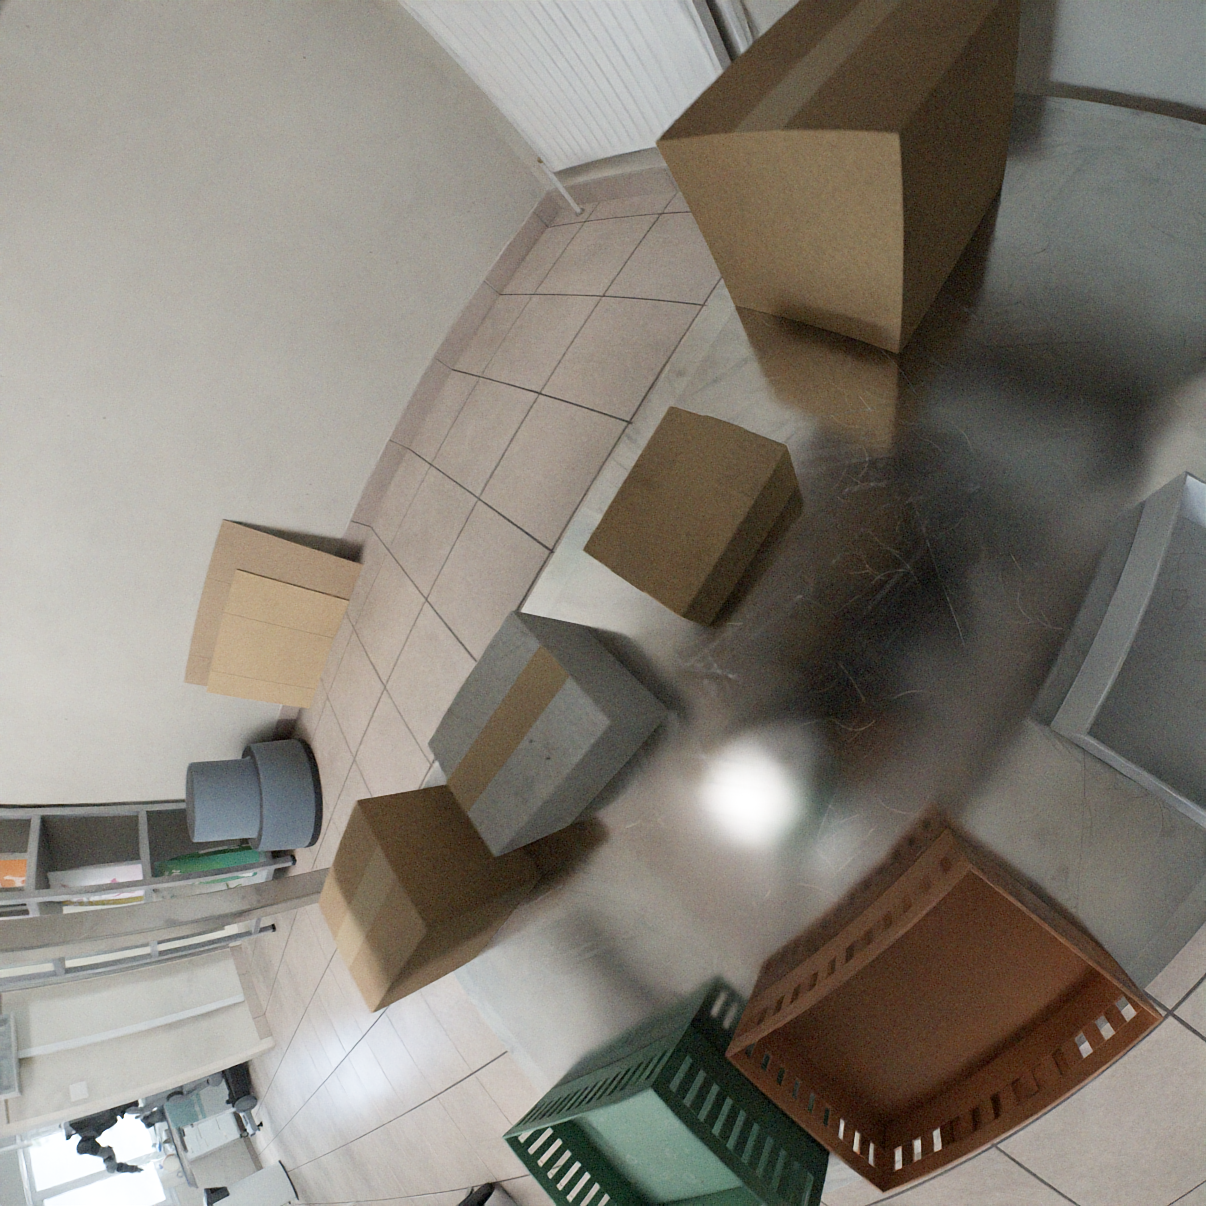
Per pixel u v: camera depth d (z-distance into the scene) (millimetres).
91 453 642
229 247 638
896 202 172
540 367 952
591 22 400
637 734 350
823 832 280
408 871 334
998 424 249
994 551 244
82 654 792
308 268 784
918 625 271
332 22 438
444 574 1005
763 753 321
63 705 784
